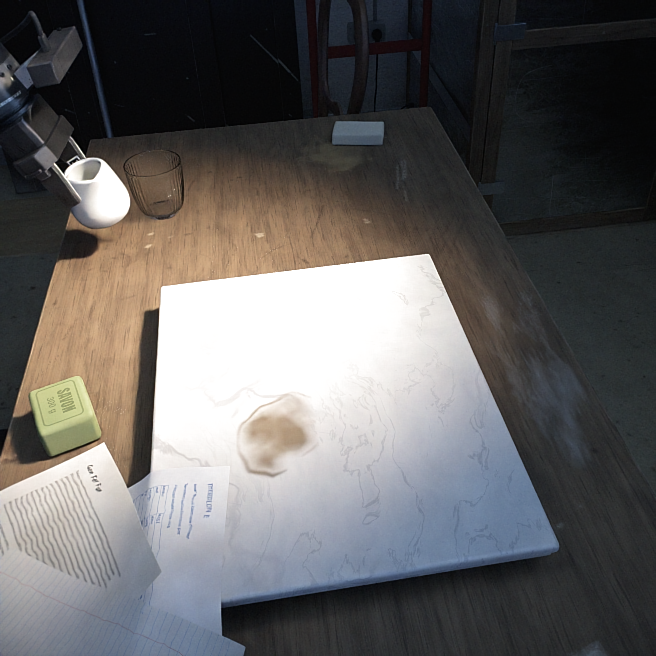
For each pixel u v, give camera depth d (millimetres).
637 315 2021
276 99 2635
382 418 716
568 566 630
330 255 1009
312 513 634
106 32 2407
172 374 778
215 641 551
